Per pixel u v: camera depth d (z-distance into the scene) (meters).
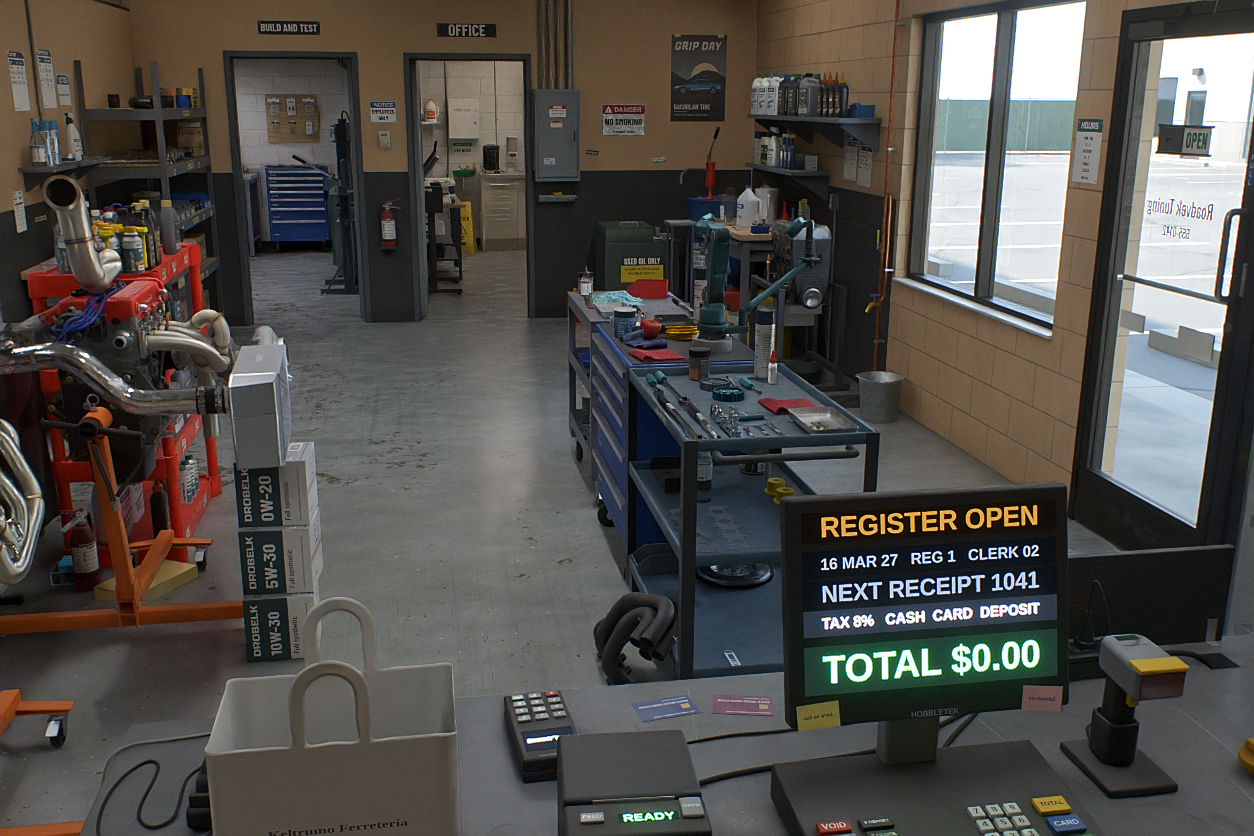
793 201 8.787
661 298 5.609
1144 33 4.415
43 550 4.752
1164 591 1.820
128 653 3.874
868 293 7.386
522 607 4.239
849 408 7.003
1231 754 1.539
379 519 5.119
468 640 3.978
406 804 1.188
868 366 7.436
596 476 5.211
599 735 1.315
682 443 3.179
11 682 3.679
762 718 1.623
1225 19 4.047
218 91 8.967
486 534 4.949
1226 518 2.981
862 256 7.460
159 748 1.542
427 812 1.195
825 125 7.641
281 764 1.153
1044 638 1.372
